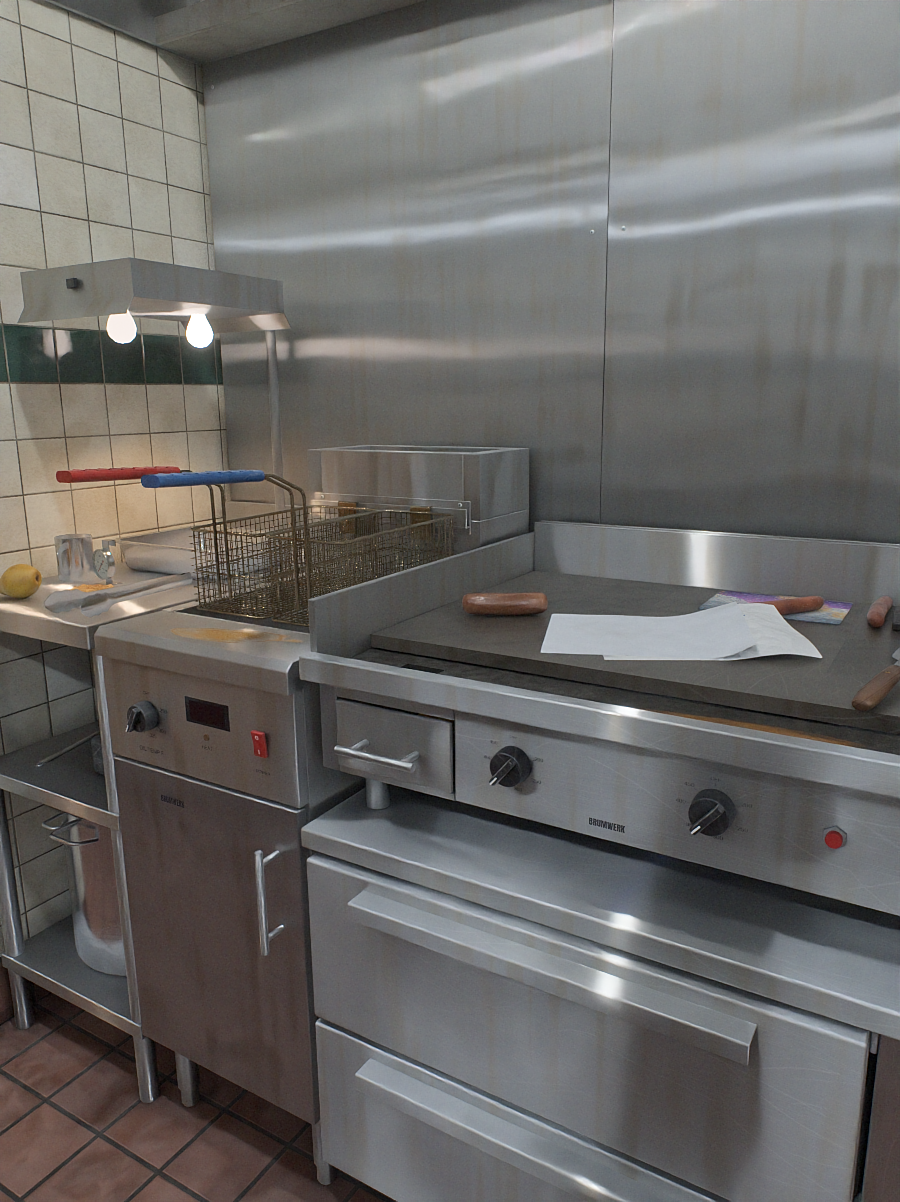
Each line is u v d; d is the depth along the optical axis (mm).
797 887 904
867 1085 888
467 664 1218
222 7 1753
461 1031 1106
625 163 1544
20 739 1782
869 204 1365
